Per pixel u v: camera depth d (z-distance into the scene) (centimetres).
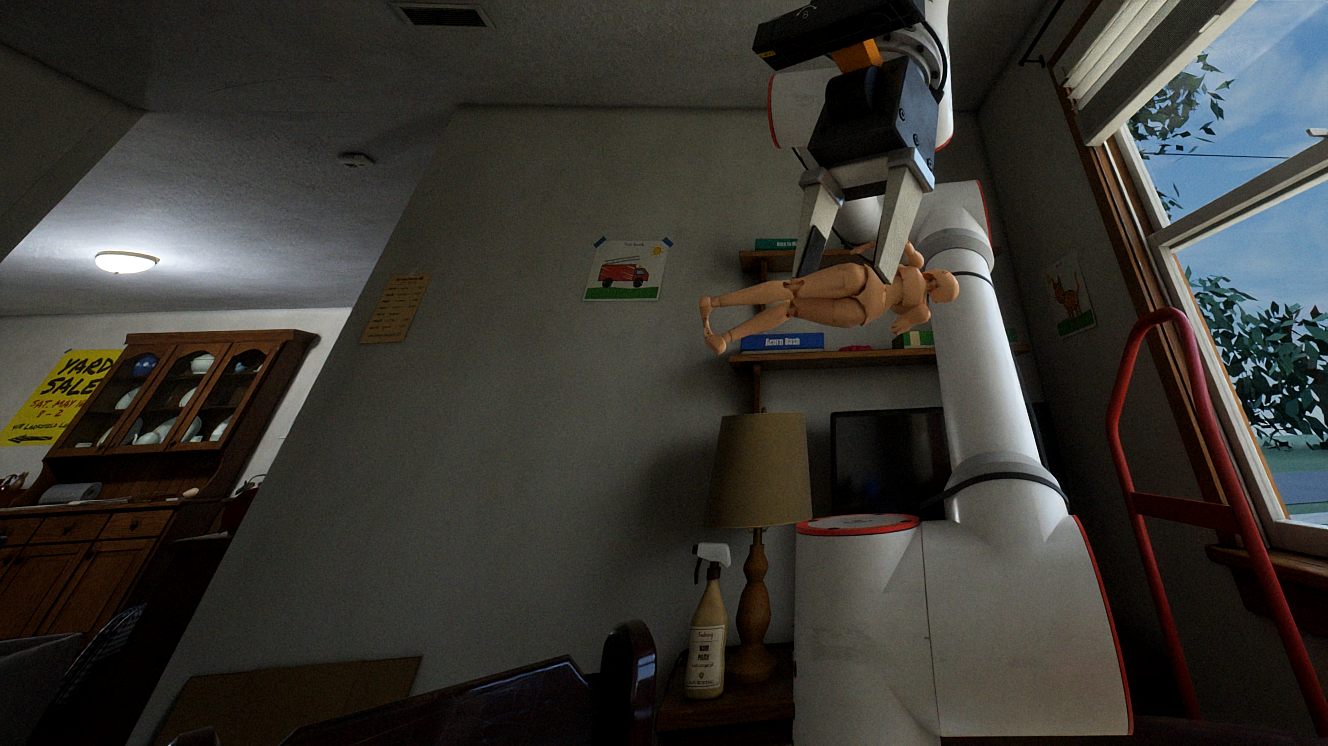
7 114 190.9
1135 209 147.7
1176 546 121.3
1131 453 137.9
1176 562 121.2
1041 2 193.3
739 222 214.7
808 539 44.5
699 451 166.4
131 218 327.8
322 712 126.6
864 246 28.2
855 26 33.5
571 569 147.1
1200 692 113.1
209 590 138.4
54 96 202.9
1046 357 184.0
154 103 225.2
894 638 39.3
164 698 126.8
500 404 169.2
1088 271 160.4
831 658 39.3
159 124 241.2
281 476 153.6
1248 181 110.8
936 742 38.4
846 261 194.9
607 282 195.4
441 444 161.6
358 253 401.0
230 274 430.0
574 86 227.5
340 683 129.9
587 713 63.4
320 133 254.0
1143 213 147.1
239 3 176.5
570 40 200.6
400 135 258.8
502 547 148.6
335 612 138.0
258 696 127.4
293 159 274.2
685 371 179.8
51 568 379.7
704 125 242.1
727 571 149.8
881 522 46.4
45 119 200.7
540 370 176.1
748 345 163.6
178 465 448.4
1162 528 125.9
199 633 133.6
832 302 26.3
